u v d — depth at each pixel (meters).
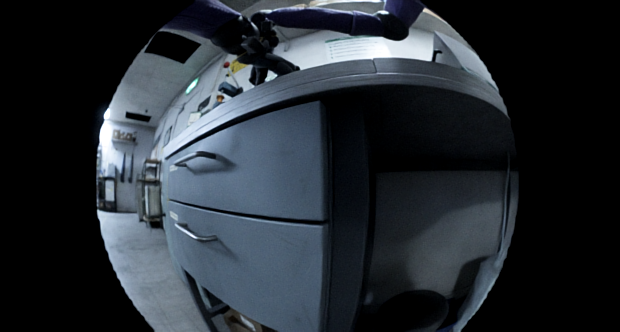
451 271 0.474
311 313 0.164
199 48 1.168
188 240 0.296
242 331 0.393
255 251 0.201
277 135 0.194
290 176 0.184
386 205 0.684
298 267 0.174
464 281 0.397
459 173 0.517
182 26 0.057
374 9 0.493
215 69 1.464
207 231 0.252
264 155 0.200
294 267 0.177
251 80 0.291
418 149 0.427
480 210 0.427
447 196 0.548
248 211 0.207
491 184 0.384
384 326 0.238
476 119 0.141
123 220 1.325
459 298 0.365
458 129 0.215
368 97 0.195
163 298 0.434
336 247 0.185
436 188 0.579
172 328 0.224
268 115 0.203
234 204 0.220
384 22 0.160
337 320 0.174
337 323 0.173
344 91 0.160
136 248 0.810
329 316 0.179
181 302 0.514
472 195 0.468
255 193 0.203
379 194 0.700
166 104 2.218
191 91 1.734
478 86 0.068
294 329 0.172
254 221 0.203
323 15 0.180
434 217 0.574
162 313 0.286
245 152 0.215
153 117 2.452
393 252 0.649
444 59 0.185
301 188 0.178
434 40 0.168
